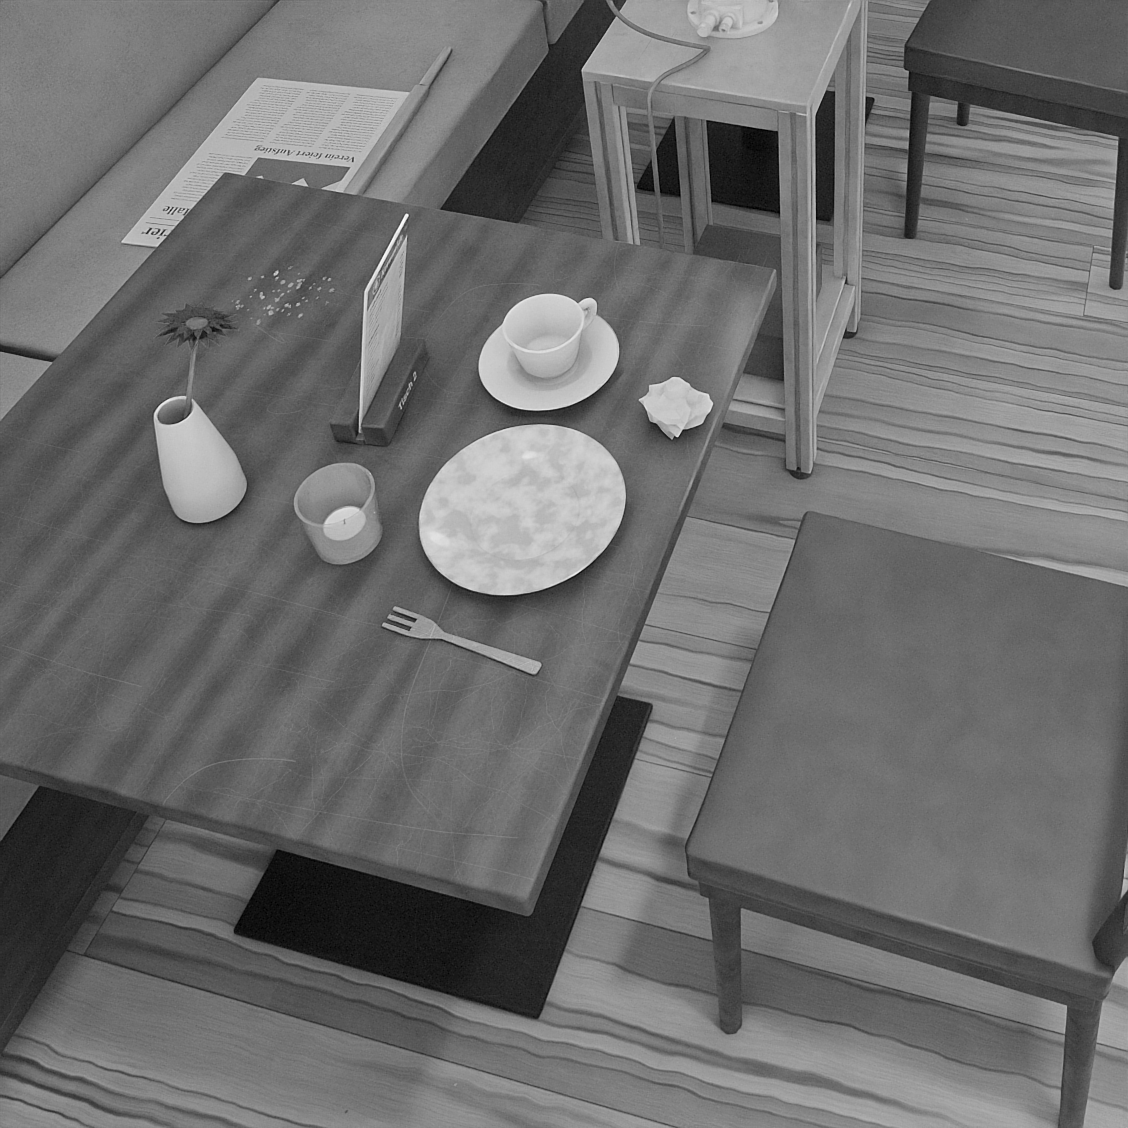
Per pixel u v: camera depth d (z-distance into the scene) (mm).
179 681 1209
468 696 1202
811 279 2023
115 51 2161
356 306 1558
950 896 1349
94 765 1151
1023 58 2426
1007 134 2992
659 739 1940
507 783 1144
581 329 1445
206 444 1296
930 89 2500
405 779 1145
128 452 1398
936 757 1456
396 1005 1679
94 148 2137
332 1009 1675
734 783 1432
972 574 1626
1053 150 2952
